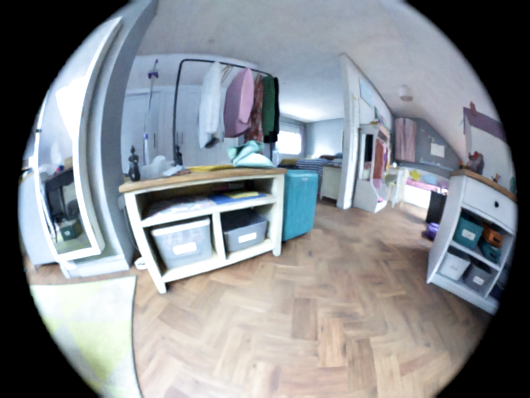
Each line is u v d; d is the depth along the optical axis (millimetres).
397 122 2342
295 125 5399
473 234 262
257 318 527
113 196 620
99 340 169
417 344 229
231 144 2451
